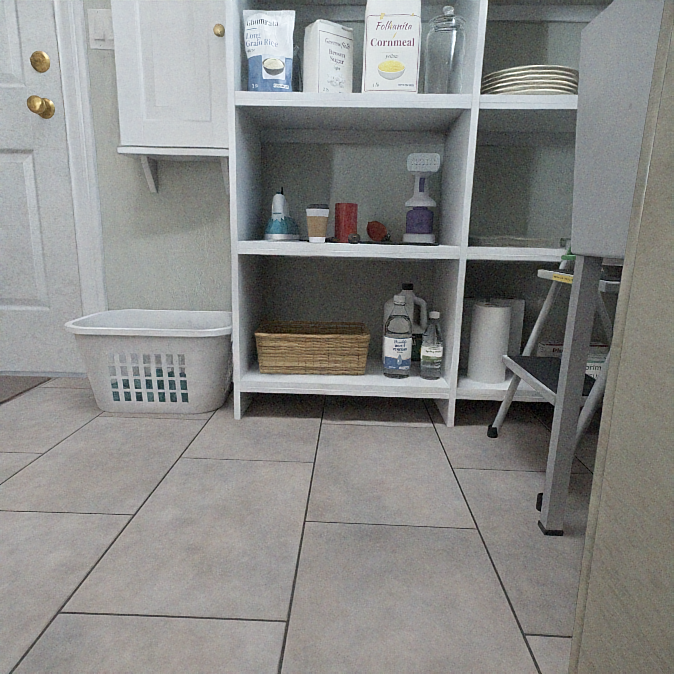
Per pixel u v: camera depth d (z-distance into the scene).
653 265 0.280
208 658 0.652
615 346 0.316
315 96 1.284
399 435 1.383
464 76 1.370
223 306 1.791
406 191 1.685
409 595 0.771
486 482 1.130
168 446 1.279
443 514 0.996
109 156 1.699
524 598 0.772
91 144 1.674
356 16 1.563
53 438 1.315
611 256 0.701
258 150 1.625
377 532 0.930
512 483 1.129
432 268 1.735
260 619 0.719
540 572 0.833
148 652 0.659
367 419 1.497
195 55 1.508
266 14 1.310
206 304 1.792
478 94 1.265
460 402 1.672
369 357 1.760
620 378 0.309
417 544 0.898
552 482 0.911
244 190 1.434
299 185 1.694
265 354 1.501
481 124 1.517
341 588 0.782
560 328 1.762
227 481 1.107
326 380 1.471
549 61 1.589
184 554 0.856
